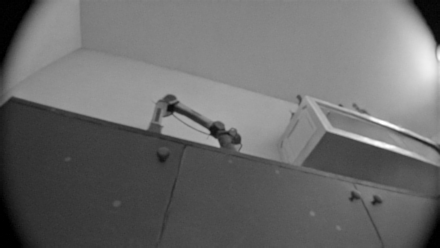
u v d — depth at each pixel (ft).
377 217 1.843
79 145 1.554
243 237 1.362
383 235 1.679
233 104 5.227
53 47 4.352
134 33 5.257
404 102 6.116
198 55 5.590
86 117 1.815
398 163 3.151
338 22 4.857
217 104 4.997
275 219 1.543
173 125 3.898
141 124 3.667
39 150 1.396
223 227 1.380
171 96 3.252
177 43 5.405
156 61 5.733
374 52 5.238
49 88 3.700
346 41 5.132
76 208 1.181
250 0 4.694
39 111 1.690
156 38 5.334
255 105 5.530
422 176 3.351
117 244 1.104
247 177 1.805
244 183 1.742
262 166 1.973
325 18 4.828
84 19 5.005
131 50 5.548
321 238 1.509
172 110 3.270
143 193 1.409
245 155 2.029
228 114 4.776
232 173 1.793
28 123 1.547
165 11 4.909
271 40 5.260
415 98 5.989
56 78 4.015
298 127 3.609
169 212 1.356
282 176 1.941
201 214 1.411
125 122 3.589
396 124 6.670
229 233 1.358
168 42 5.395
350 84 5.886
